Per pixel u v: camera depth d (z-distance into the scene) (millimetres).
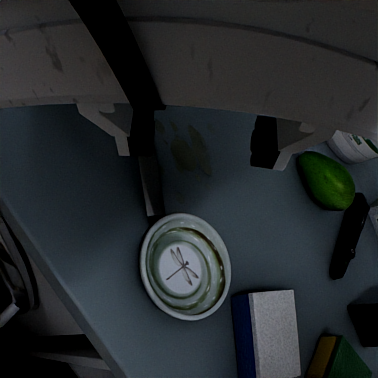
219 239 347
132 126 144
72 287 308
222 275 355
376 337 469
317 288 448
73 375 1246
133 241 333
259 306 354
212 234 346
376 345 475
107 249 321
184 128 359
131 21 75
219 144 379
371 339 475
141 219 336
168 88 101
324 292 455
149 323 340
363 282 501
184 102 108
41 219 295
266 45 76
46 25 76
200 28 75
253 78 91
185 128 359
